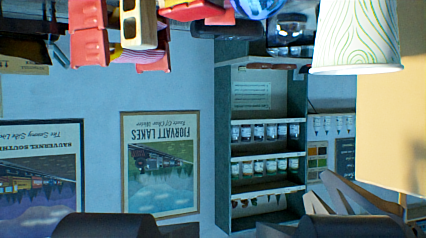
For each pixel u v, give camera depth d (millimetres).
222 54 2383
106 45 427
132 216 82
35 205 2077
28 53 501
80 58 451
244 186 2636
